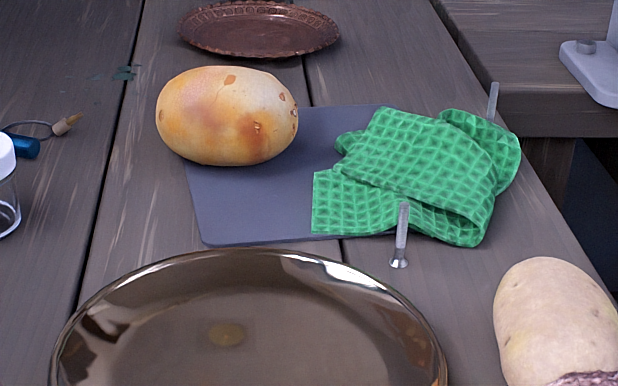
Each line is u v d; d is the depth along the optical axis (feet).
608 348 1.381
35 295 1.669
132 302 1.614
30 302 1.650
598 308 1.448
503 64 2.780
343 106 2.427
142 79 2.546
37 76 2.534
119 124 2.296
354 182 2.000
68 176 2.056
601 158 3.418
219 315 1.625
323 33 2.862
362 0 3.256
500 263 1.833
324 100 2.485
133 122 2.307
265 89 1.990
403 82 2.621
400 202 1.899
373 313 1.625
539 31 3.070
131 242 1.833
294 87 2.548
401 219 1.758
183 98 1.976
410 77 2.656
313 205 1.935
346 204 1.949
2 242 1.814
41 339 1.563
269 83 2.010
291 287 1.695
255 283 1.700
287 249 1.837
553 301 1.455
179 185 2.041
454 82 2.639
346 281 1.687
